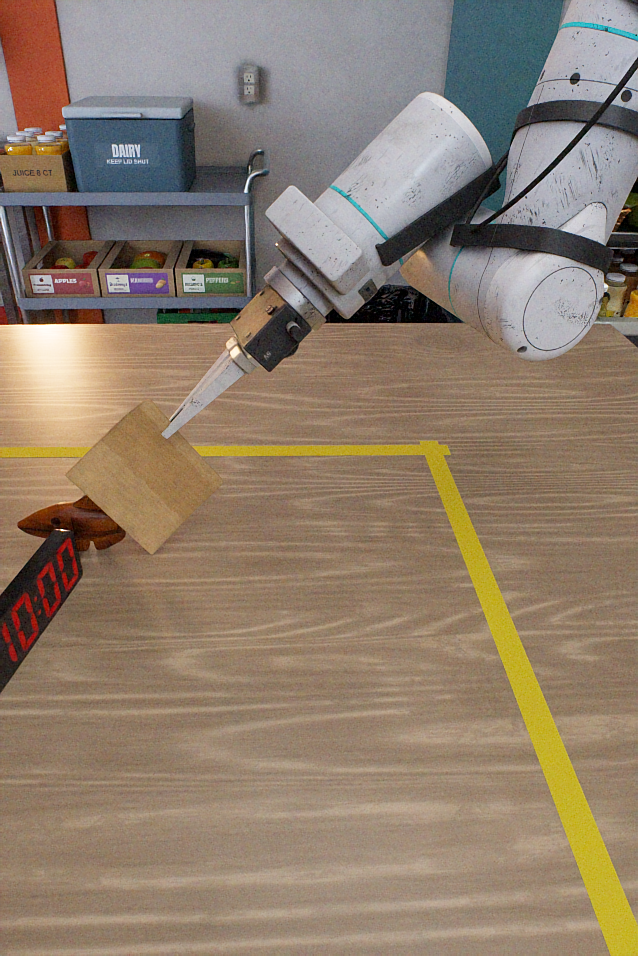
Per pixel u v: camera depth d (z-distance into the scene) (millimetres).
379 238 581
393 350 1147
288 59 2364
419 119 566
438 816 473
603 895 430
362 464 850
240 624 622
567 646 607
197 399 643
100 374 1047
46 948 398
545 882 437
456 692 563
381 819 471
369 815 473
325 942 406
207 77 2379
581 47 480
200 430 911
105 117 2036
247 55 2349
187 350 1129
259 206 2642
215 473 700
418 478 827
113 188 2156
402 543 723
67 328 1199
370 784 493
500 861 448
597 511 778
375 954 401
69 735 521
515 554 712
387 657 593
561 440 910
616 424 951
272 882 434
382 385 1036
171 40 2308
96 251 2581
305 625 622
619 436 923
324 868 442
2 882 429
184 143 2109
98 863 441
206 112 2443
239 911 419
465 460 863
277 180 2592
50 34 2265
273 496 789
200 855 447
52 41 2277
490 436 915
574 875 441
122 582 664
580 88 484
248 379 1043
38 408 953
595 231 517
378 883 435
